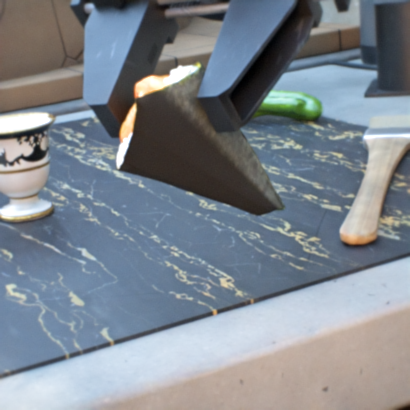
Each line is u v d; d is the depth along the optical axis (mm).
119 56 484
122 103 479
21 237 641
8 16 1143
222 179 478
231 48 456
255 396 455
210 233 609
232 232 607
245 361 449
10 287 553
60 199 722
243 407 453
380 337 483
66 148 888
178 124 442
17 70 1156
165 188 722
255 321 479
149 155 449
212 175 473
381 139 753
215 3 507
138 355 455
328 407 477
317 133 843
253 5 469
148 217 656
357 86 1050
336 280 520
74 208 695
